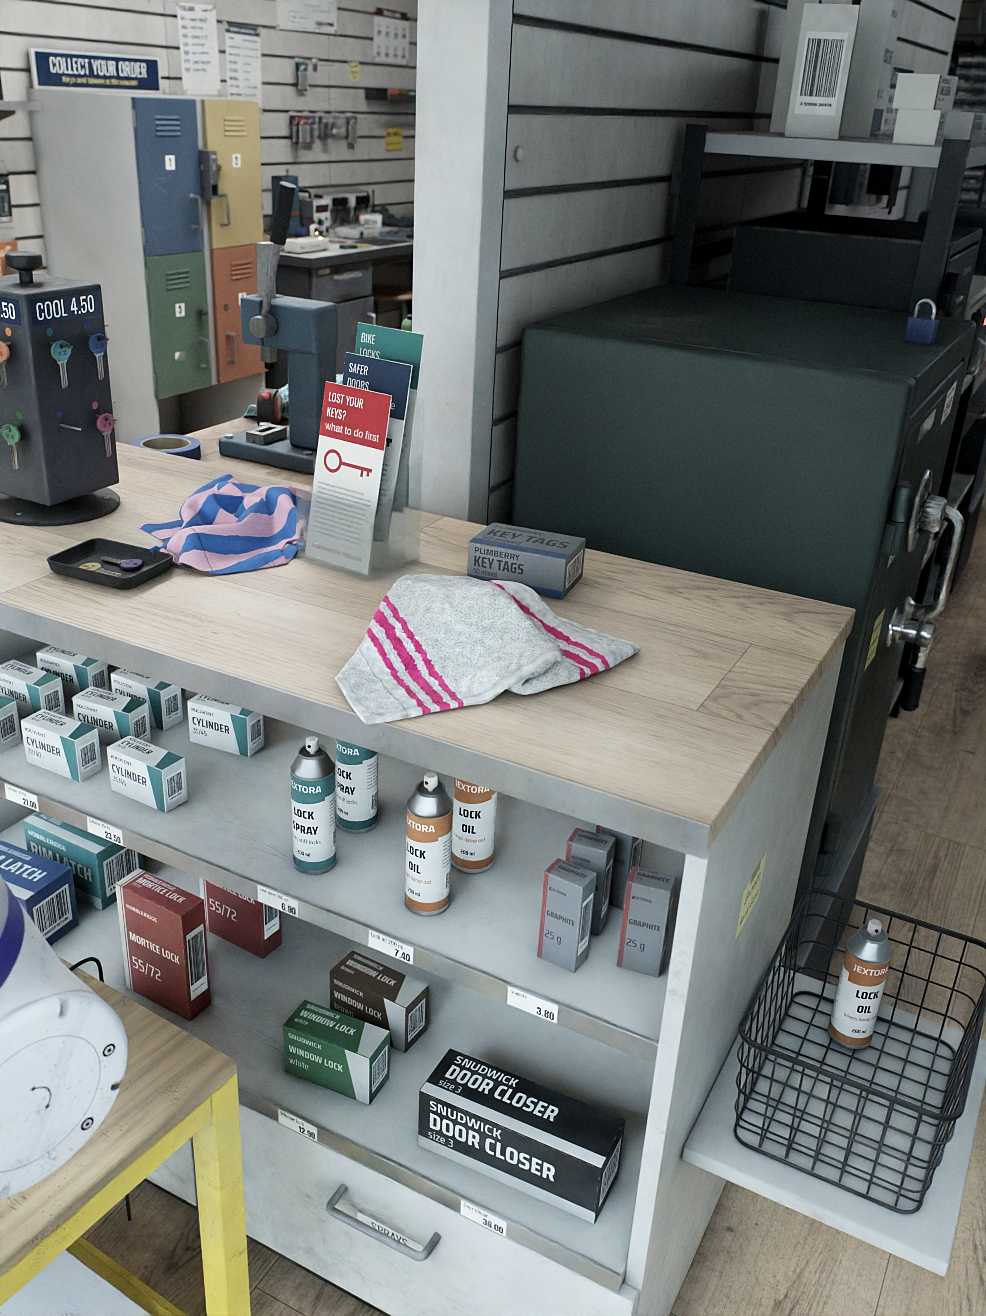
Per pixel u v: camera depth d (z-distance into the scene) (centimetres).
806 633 130.6
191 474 171.6
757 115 237.9
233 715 155.5
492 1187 131.1
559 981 120.7
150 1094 109.4
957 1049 136.4
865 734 187.6
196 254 399.5
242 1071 144.5
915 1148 125.8
